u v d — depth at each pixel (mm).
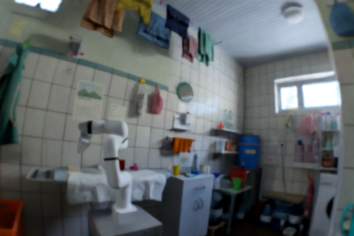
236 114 2716
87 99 1172
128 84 1422
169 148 1721
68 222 994
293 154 2151
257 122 2698
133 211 786
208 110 2186
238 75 2849
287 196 1907
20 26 761
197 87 2051
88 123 821
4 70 724
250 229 1860
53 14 930
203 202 1579
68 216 1003
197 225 1513
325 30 628
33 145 885
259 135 2638
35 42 866
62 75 1033
